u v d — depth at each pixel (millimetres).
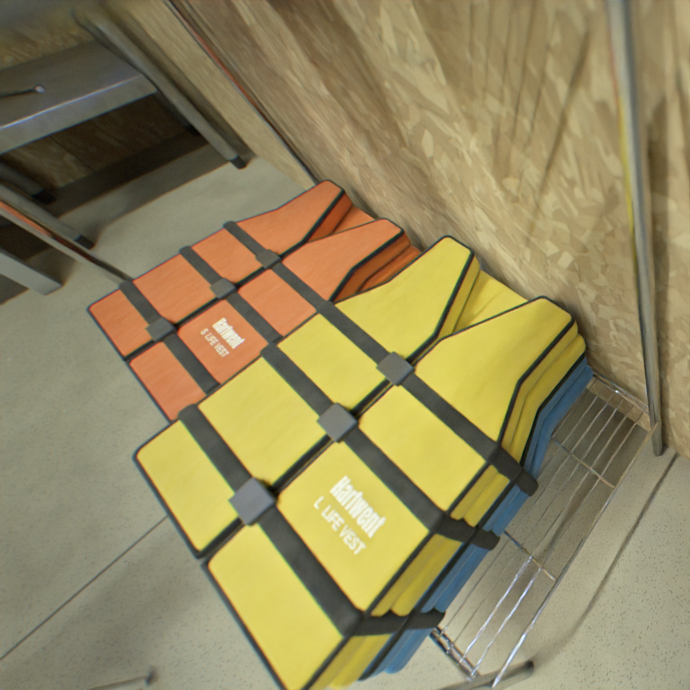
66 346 834
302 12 420
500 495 452
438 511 361
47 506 661
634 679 536
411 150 496
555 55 256
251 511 357
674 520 642
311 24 426
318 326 478
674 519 643
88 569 611
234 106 932
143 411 752
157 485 381
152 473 386
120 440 722
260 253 656
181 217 1053
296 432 406
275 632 316
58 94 899
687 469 686
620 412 744
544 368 472
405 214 701
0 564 615
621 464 692
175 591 594
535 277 538
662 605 580
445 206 558
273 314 592
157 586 598
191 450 397
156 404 516
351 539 352
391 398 426
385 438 402
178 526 361
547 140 321
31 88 900
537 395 479
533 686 532
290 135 805
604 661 546
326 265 645
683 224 293
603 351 577
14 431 733
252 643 314
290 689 299
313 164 857
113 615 579
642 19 206
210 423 411
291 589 332
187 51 839
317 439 404
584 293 479
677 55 208
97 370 802
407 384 430
